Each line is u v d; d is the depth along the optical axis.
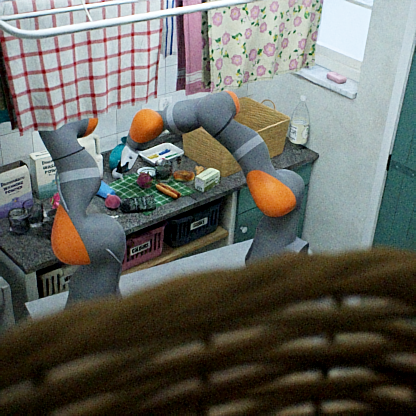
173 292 0.237
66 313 0.221
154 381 0.256
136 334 0.240
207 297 0.242
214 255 2.981
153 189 3.402
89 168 2.350
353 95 3.562
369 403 0.303
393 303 0.277
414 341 0.283
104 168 3.532
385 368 0.293
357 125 3.628
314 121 3.844
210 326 0.253
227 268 0.251
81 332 0.221
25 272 2.811
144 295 0.232
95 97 1.758
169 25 2.122
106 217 2.381
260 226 2.851
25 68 1.603
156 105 3.648
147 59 1.817
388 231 3.717
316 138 3.876
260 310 0.261
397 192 3.584
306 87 3.804
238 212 3.644
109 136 3.522
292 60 2.232
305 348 0.279
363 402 0.303
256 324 0.267
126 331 0.232
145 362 0.252
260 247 2.855
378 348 0.287
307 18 2.187
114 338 0.236
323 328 0.280
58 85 1.672
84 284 2.426
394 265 0.263
